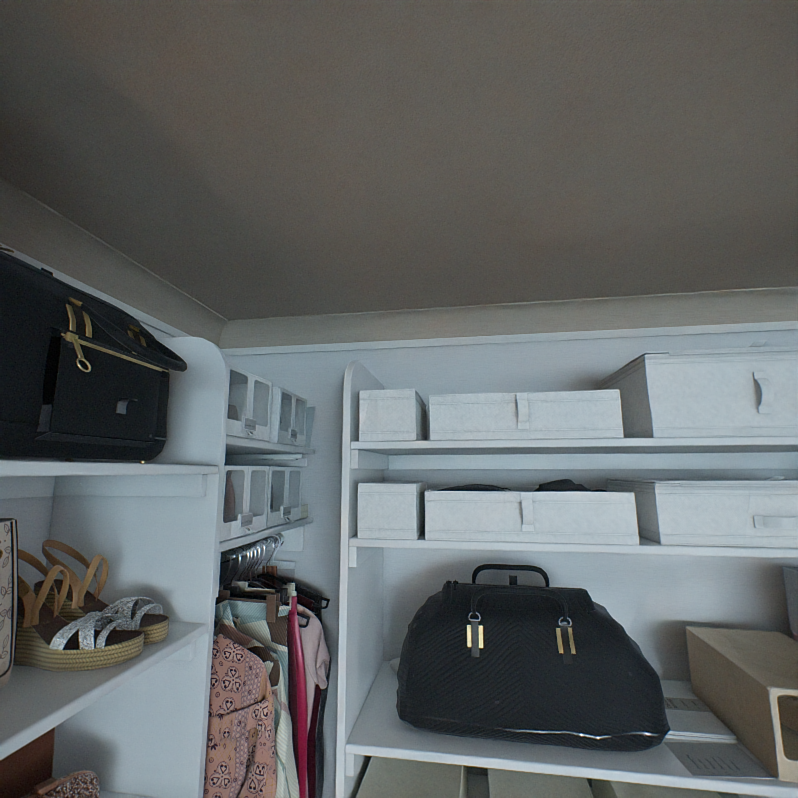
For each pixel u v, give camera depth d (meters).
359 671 1.050
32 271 0.581
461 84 0.587
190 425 0.925
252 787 0.812
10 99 0.610
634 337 1.362
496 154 0.717
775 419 0.901
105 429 0.613
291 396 1.312
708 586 1.221
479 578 1.320
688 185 0.796
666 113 0.635
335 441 1.461
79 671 0.645
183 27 0.512
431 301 1.337
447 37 0.524
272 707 0.855
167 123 0.653
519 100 0.613
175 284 1.213
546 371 1.388
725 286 1.231
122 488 0.907
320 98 0.609
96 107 0.624
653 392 0.943
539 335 1.398
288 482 1.265
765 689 0.839
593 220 0.906
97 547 0.913
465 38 0.525
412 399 1.018
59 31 0.516
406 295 1.291
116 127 0.660
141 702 0.845
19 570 0.873
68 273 0.985
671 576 1.240
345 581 0.970
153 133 0.672
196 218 0.897
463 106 0.623
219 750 0.858
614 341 1.370
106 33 0.519
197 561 0.874
